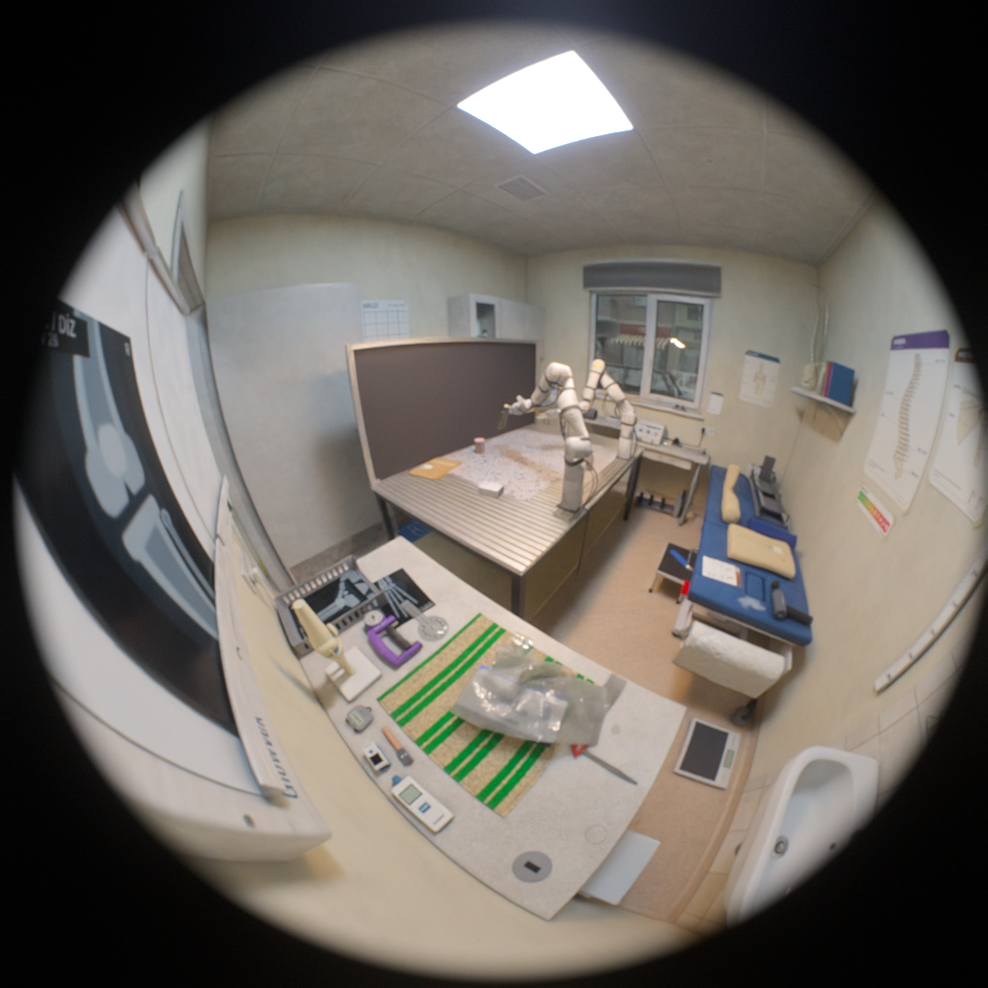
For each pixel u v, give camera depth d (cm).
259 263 91.3
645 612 160.3
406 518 263.7
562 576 163.7
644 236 160.0
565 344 283.4
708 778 62.3
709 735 81.1
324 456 169.2
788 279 107.7
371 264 149.1
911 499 28.1
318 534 181.3
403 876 11.3
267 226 79.9
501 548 108.2
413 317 196.6
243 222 66.0
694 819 48.3
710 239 127.6
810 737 36.6
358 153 55.1
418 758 42.8
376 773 38.0
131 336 8.0
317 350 138.9
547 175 94.3
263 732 12.7
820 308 87.0
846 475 78.2
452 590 90.0
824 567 83.0
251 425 122.6
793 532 136.2
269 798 6.7
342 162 58.1
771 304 130.9
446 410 187.3
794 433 162.7
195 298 61.6
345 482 188.3
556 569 169.2
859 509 62.5
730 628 131.1
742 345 167.3
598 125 44.5
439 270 192.6
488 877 19.4
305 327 126.3
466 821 30.8
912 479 28.0
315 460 164.7
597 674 61.8
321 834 7.3
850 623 48.1
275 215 78.7
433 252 179.6
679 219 115.5
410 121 41.5
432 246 175.8
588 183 97.9
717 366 191.9
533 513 131.2
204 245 53.6
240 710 10.4
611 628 152.5
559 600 175.2
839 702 33.5
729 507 135.8
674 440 226.6
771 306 131.9
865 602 43.4
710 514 149.1
